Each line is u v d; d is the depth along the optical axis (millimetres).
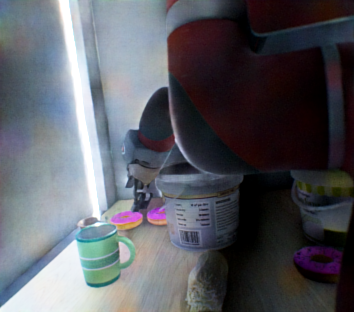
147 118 578
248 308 502
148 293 577
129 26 1188
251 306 506
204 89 321
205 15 339
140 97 1222
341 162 296
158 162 649
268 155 308
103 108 1226
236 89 306
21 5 829
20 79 795
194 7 344
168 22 377
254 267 628
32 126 828
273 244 721
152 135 587
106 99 1244
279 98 285
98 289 611
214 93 314
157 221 925
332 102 267
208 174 677
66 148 1002
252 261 653
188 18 346
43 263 760
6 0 768
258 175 1198
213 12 339
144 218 1018
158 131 576
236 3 350
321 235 680
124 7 1181
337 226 648
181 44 349
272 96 289
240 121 302
